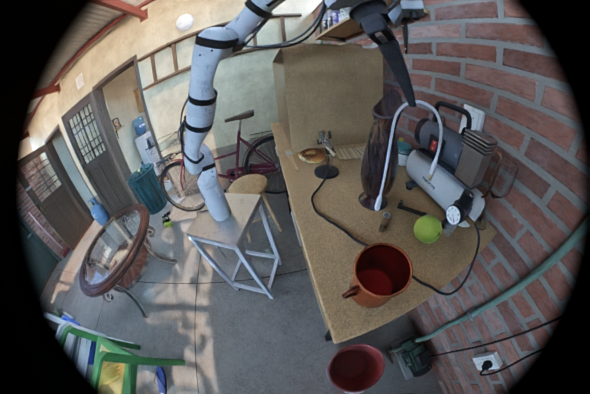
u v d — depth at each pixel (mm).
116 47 571
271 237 994
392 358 562
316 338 765
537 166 127
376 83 608
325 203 464
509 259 212
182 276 1097
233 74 1372
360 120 706
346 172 578
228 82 1409
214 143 1760
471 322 299
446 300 476
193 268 1176
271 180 2158
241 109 1626
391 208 424
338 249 346
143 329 606
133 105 1969
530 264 133
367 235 366
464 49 222
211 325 800
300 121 658
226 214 700
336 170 575
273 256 1148
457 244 291
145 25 611
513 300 156
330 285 283
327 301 257
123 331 504
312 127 684
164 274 1082
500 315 183
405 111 634
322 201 471
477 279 332
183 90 1288
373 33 141
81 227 1246
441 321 471
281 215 1659
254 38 1143
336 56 516
